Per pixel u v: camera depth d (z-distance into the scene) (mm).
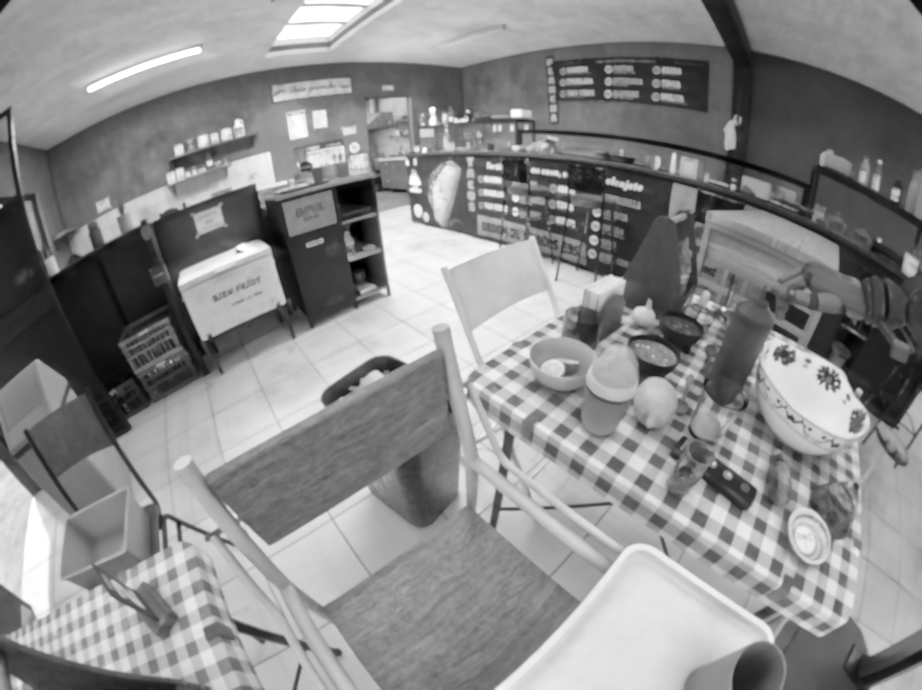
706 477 400
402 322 2285
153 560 315
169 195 3029
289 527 318
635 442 481
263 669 678
